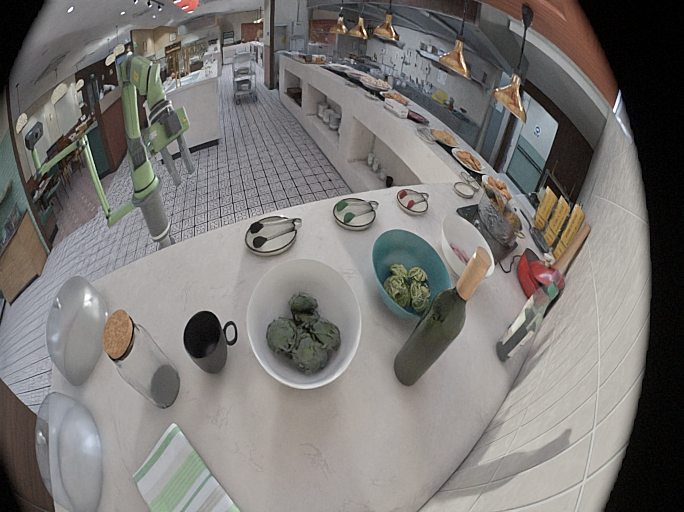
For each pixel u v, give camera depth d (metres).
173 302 0.528
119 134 2.824
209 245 0.645
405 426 0.412
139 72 0.295
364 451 0.386
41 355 0.909
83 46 1.730
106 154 2.506
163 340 0.468
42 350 0.942
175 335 0.480
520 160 3.745
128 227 1.990
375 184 2.180
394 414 0.427
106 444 0.293
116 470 0.272
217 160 2.761
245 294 0.563
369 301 0.580
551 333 0.372
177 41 7.318
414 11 2.968
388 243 0.602
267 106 4.153
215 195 2.309
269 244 0.652
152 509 0.245
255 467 0.356
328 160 2.869
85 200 2.370
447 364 0.490
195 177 2.521
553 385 0.200
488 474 0.222
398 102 1.735
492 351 0.509
